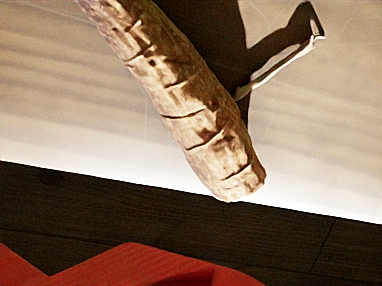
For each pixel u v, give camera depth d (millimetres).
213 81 183
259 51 191
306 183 210
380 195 215
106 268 87
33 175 1114
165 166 201
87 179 1130
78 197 1141
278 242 1230
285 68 194
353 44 194
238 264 1239
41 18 179
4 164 1100
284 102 198
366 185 213
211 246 1215
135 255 88
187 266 82
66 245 1176
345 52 194
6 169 1104
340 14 189
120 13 170
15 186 1118
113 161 199
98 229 1171
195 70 179
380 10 190
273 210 1201
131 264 86
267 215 1204
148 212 1170
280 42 190
